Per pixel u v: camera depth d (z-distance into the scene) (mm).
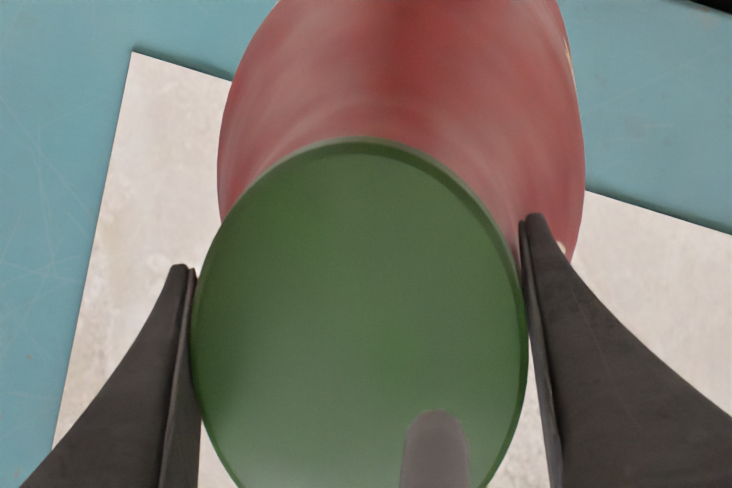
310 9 383
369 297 295
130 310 677
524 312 297
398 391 297
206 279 299
